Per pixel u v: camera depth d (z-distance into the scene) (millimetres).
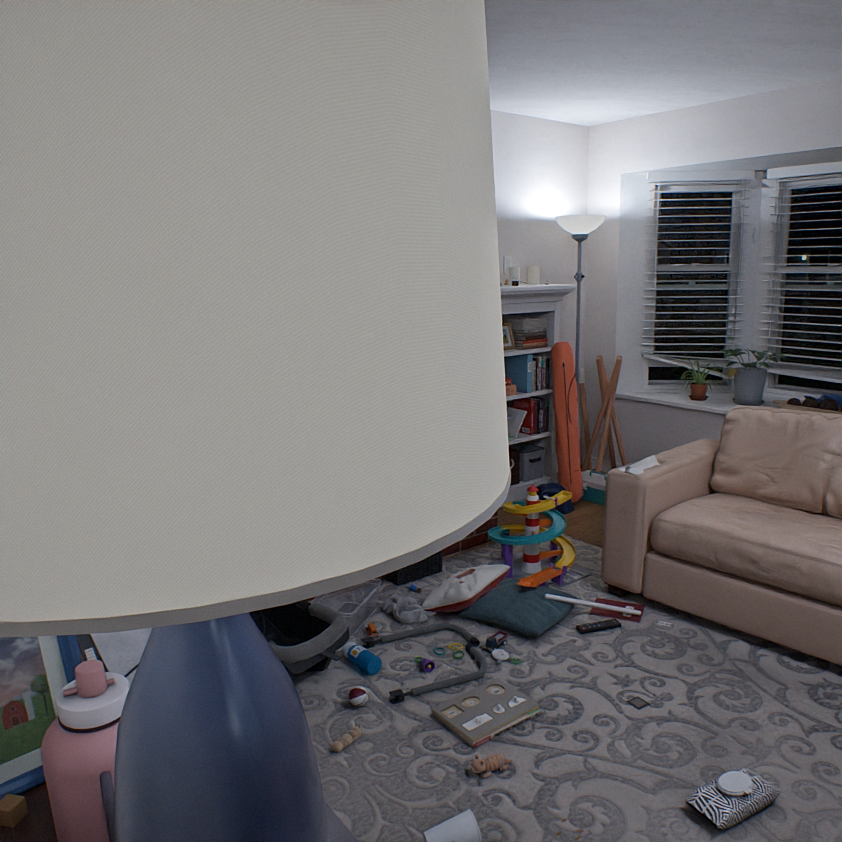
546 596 3000
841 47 3059
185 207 235
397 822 1904
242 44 235
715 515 2911
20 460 235
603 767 2100
